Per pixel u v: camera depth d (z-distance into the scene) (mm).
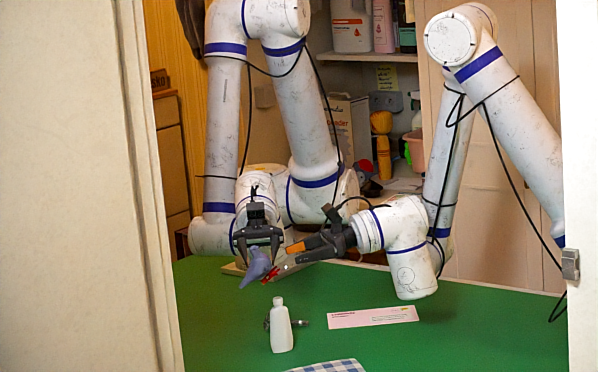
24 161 1750
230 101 2989
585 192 1484
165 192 5336
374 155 4372
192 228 2957
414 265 2721
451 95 2730
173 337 2173
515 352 2698
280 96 3113
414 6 3505
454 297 3101
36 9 1760
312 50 4295
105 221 1927
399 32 4116
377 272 3359
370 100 4500
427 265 2738
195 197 5473
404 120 4483
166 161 5328
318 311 3073
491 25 2628
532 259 3459
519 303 3017
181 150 5401
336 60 4355
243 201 2800
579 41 1442
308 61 3073
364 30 4223
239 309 3133
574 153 1481
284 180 3346
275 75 3023
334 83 4416
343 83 4462
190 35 5100
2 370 1720
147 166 2074
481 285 3188
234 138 2990
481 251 3560
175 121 5356
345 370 2542
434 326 2903
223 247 2936
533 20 3280
